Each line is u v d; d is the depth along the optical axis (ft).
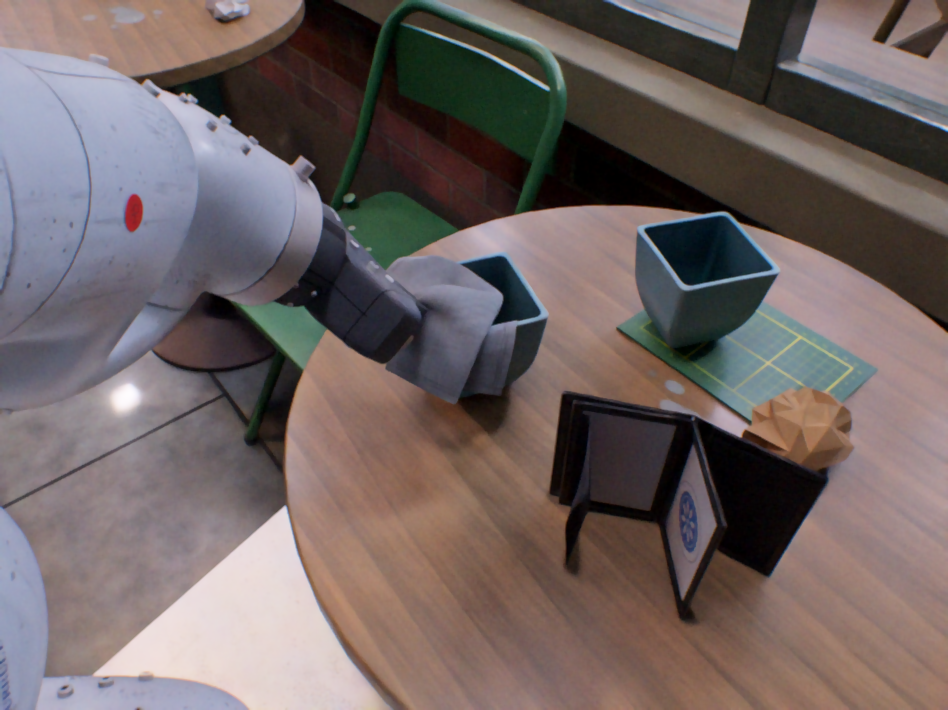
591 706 1.382
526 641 1.474
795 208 2.657
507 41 3.177
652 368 2.016
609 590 1.550
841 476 1.747
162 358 5.386
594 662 1.441
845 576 1.562
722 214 2.019
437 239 3.923
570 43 3.355
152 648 1.891
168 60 3.572
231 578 2.031
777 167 2.639
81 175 0.565
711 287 1.807
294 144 6.765
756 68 2.841
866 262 2.527
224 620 1.944
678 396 1.940
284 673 1.841
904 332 2.102
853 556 1.595
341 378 2.008
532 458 1.803
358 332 1.292
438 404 1.934
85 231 0.576
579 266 2.345
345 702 1.788
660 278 1.906
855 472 1.755
